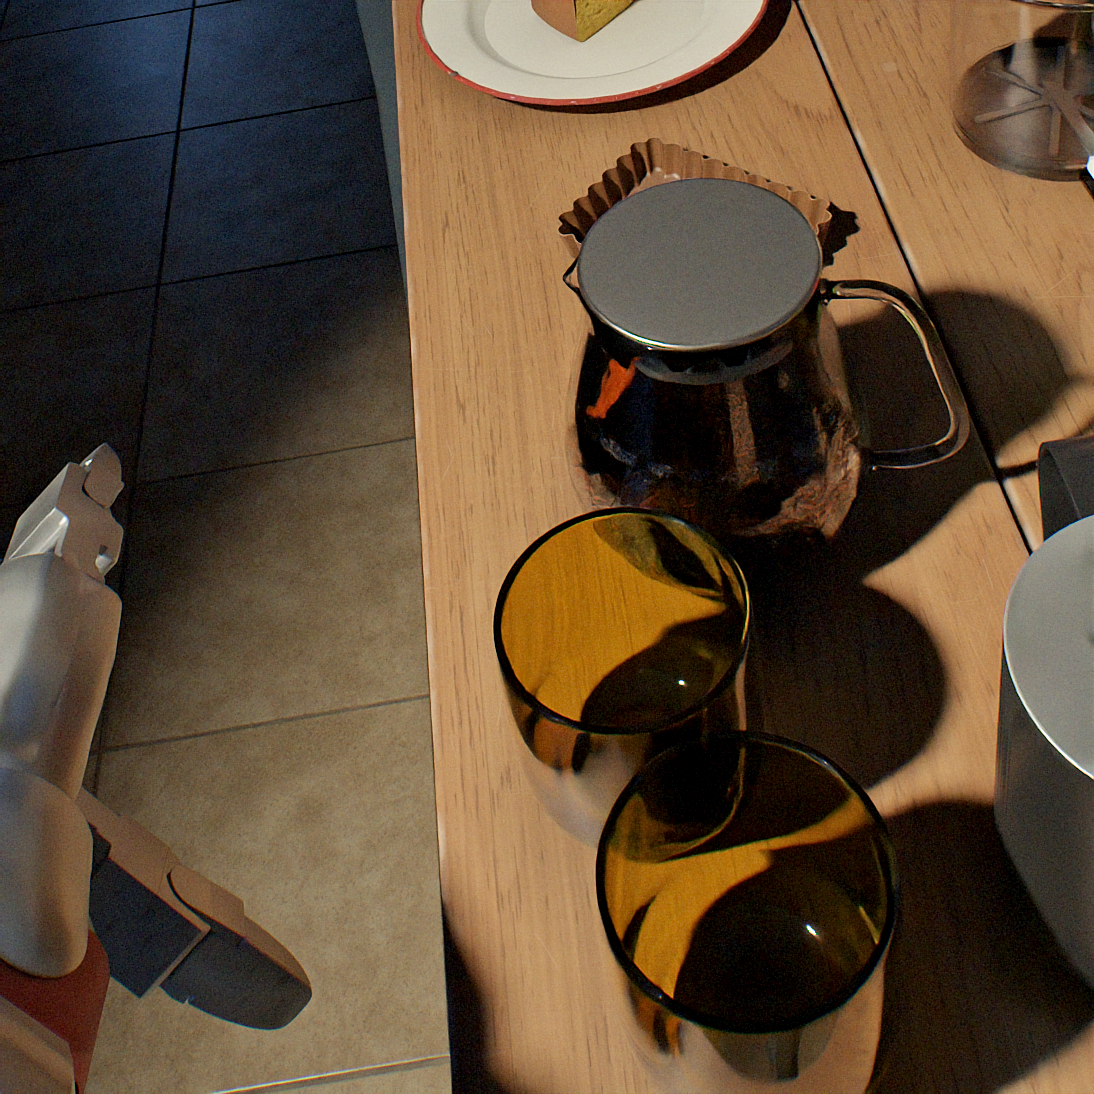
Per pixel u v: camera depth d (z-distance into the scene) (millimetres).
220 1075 1206
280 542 1594
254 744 1421
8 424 1775
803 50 826
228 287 1902
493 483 631
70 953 377
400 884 1302
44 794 410
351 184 2023
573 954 485
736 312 513
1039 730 402
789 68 816
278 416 1728
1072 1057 444
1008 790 438
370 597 1527
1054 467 502
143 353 1834
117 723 1457
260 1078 1200
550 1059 462
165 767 1415
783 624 564
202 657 1500
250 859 1337
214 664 1492
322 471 1658
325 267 1907
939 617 557
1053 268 680
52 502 516
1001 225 705
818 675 546
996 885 483
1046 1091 438
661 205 558
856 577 575
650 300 523
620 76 811
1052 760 401
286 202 2013
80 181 2108
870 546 584
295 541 1592
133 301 1906
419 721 1416
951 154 747
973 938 472
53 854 394
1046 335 652
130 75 2289
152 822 1376
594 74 828
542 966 483
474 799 528
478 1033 471
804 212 718
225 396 1762
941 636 551
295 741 1417
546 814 521
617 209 560
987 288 677
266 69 2252
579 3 839
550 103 795
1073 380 631
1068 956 442
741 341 504
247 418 1732
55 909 380
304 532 1599
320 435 1698
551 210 755
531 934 491
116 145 2160
